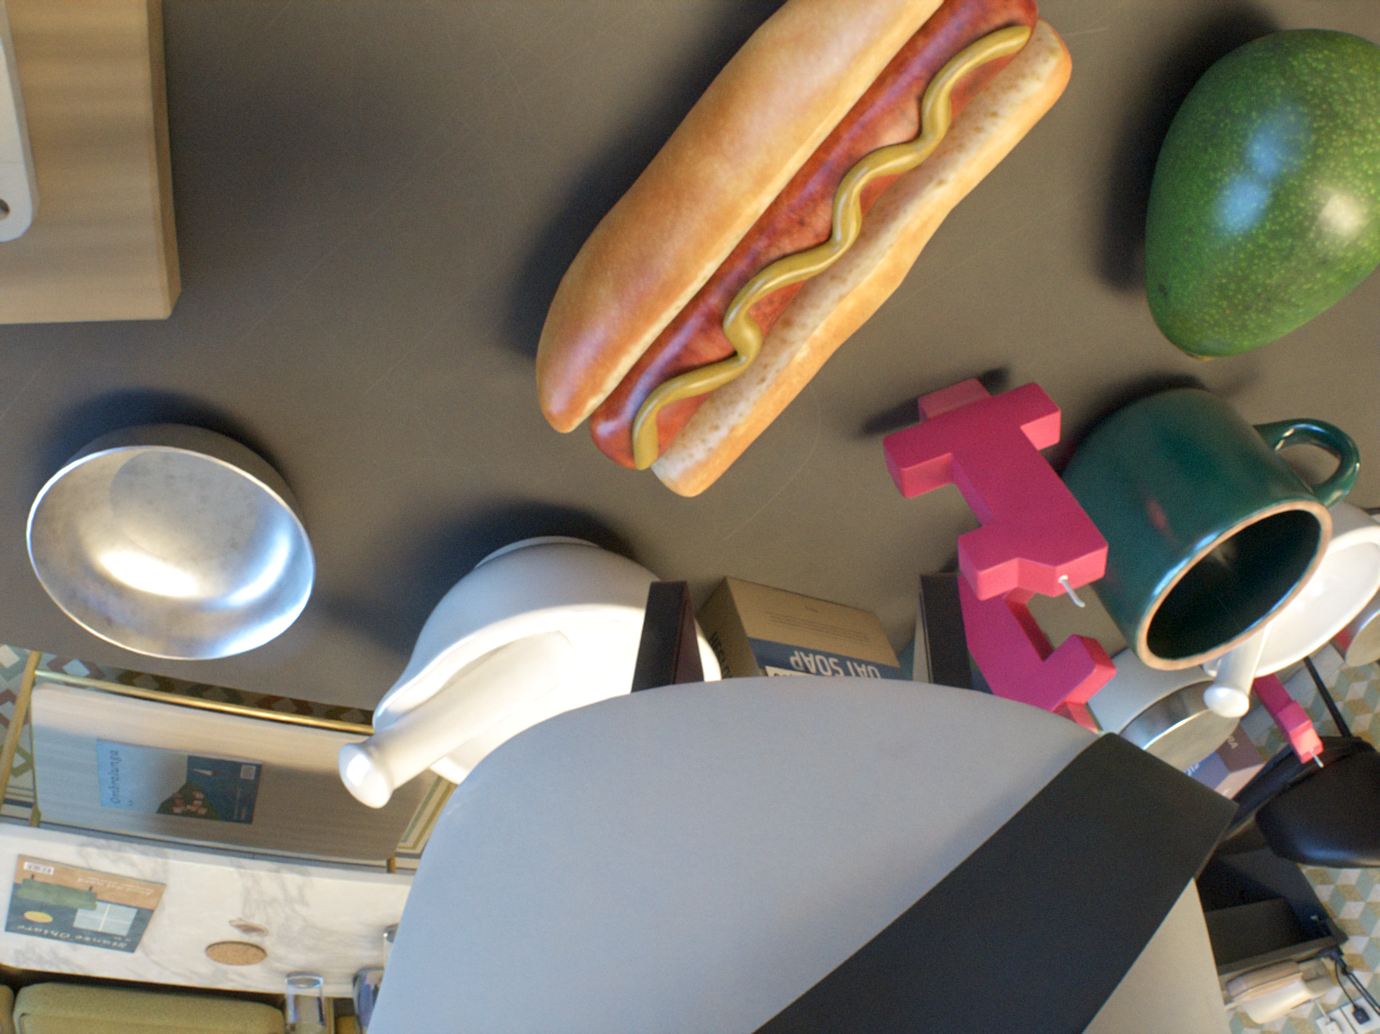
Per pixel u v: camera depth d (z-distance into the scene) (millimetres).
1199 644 313
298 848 1626
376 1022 66
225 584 271
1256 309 214
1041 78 174
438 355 243
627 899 60
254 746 1383
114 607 254
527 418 264
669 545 313
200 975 1356
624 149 213
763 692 73
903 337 272
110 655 292
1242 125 192
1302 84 182
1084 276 268
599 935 59
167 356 222
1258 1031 2294
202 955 1300
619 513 298
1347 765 1760
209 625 269
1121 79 221
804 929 56
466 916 66
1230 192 199
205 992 1736
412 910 73
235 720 1338
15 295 183
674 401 212
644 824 65
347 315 228
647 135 212
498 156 208
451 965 63
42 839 1002
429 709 264
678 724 72
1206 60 220
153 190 178
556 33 190
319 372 238
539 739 79
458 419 259
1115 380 303
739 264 196
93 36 151
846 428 293
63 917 1136
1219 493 261
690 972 55
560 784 71
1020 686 307
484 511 285
